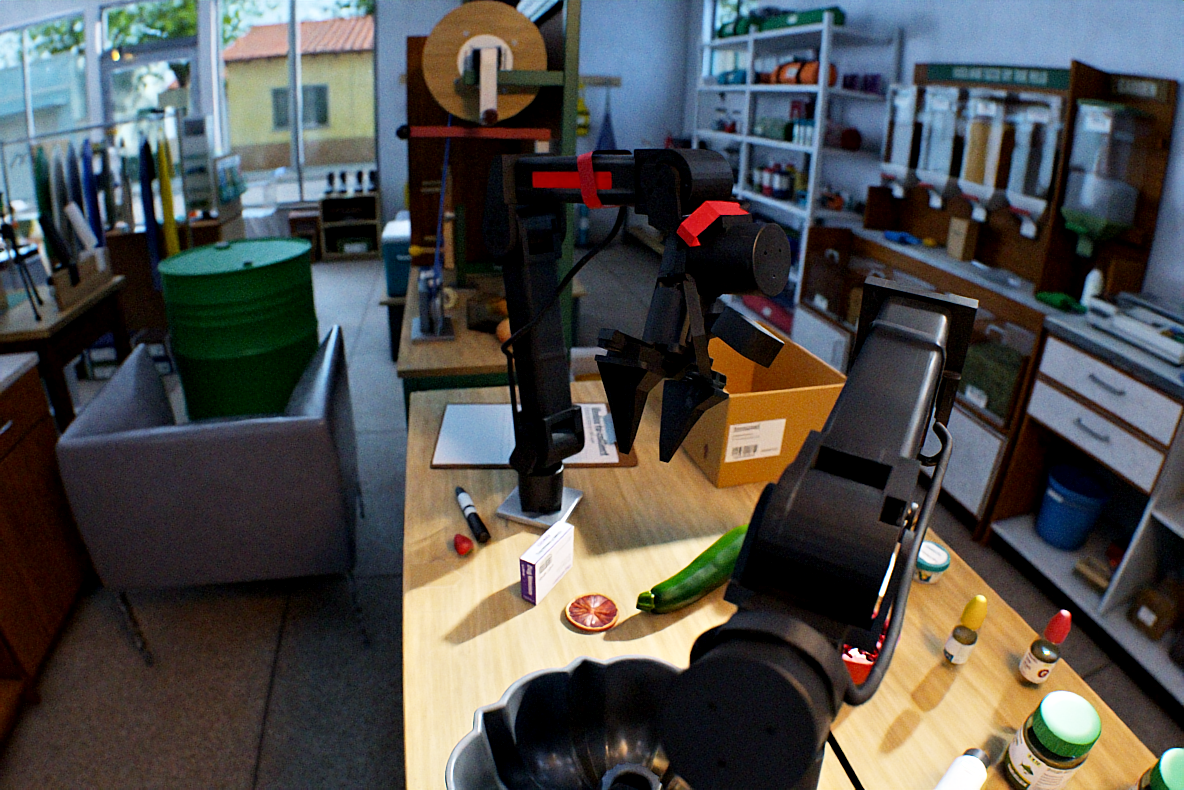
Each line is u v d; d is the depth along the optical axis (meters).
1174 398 1.360
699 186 0.536
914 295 0.430
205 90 5.136
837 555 0.263
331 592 1.868
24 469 1.384
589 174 0.616
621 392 0.568
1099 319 1.706
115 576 1.335
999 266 2.634
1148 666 1.404
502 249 0.728
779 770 0.206
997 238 2.626
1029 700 0.555
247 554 1.427
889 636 0.270
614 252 6.322
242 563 1.433
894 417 0.325
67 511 1.592
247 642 1.632
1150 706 1.373
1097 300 1.707
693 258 0.551
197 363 2.050
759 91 3.968
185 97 2.949
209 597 1.775
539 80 1.181
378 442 2.742
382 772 1.314
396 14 5.318
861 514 0.265
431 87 1.191
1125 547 1.922
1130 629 1.546
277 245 2.332
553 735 0.515
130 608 1.432
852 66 3.571
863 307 0.458
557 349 0.784
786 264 0.541
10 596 1.233
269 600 1.802
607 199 0.612
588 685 0.520
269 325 2.096
